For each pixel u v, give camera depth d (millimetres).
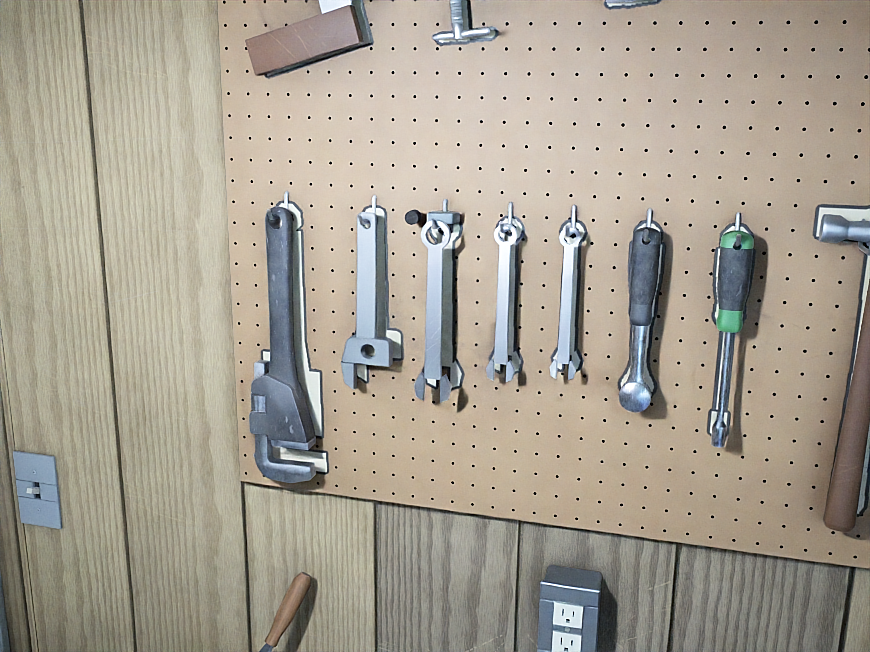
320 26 1002
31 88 1189
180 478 1276
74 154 1195
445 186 1042
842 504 965
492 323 1067
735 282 939
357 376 1132
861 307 951
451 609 1208
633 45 950
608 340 1034
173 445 1265
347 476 1172
